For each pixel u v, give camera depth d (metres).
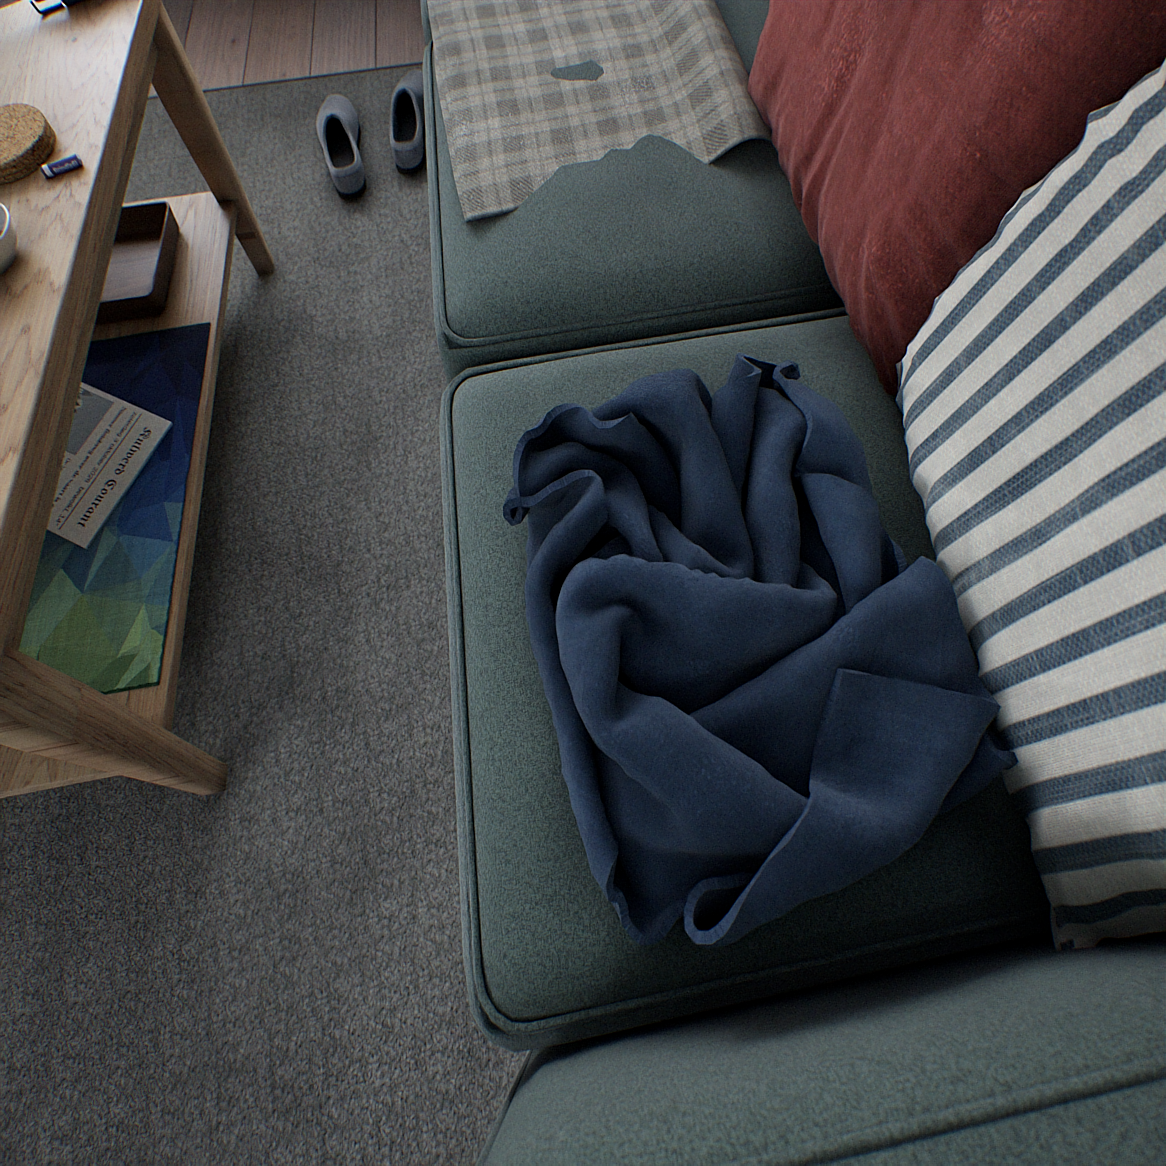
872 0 0.482
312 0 1.615
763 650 0.391
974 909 0.412
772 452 0.440
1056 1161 0.221
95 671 0.770
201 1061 0.734
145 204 1.040
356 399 1.108
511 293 0.614
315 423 1.088
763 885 0.330
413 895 0.800
